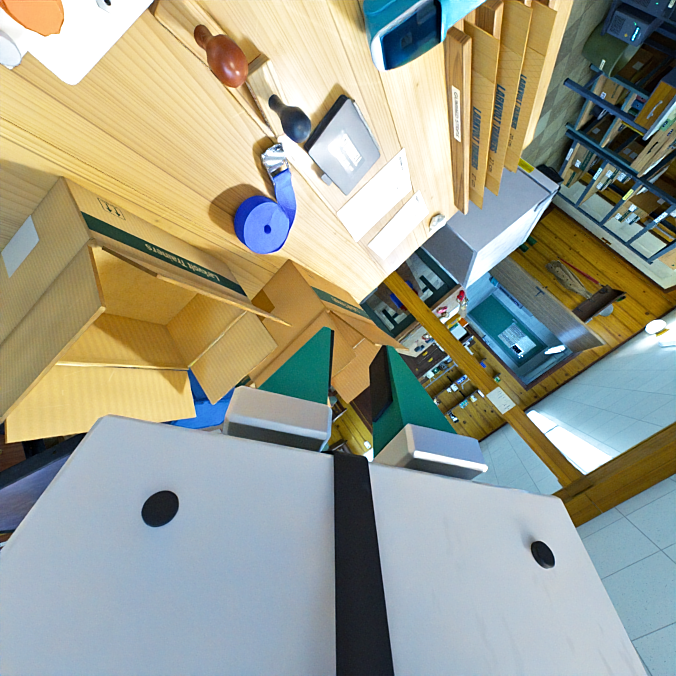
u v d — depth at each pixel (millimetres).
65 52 182
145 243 286
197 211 350
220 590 51
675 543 1212
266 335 401
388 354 130
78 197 249
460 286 2180
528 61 431
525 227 1499
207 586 51
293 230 469
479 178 596
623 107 2271
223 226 387
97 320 360
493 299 8361
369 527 64
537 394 4599
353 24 295
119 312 390
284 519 62
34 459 938
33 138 226
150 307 415
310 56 294
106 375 326
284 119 269
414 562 66
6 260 262
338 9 278
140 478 58
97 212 257
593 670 64
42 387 270
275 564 56
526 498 90
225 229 392
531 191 1320
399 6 268
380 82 361
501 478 2973
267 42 266
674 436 1577
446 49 372
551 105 2370
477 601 65
